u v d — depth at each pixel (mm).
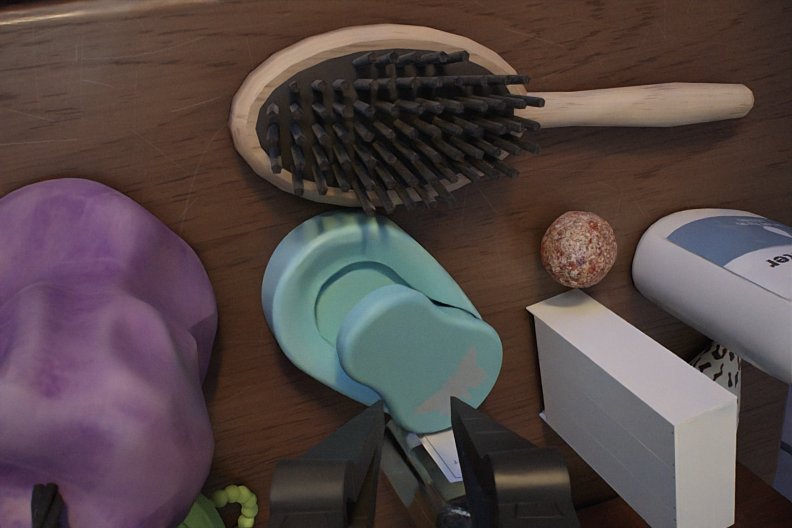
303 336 299
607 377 308
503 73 295
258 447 332
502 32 304
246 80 268
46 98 252
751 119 369
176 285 262
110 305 210
